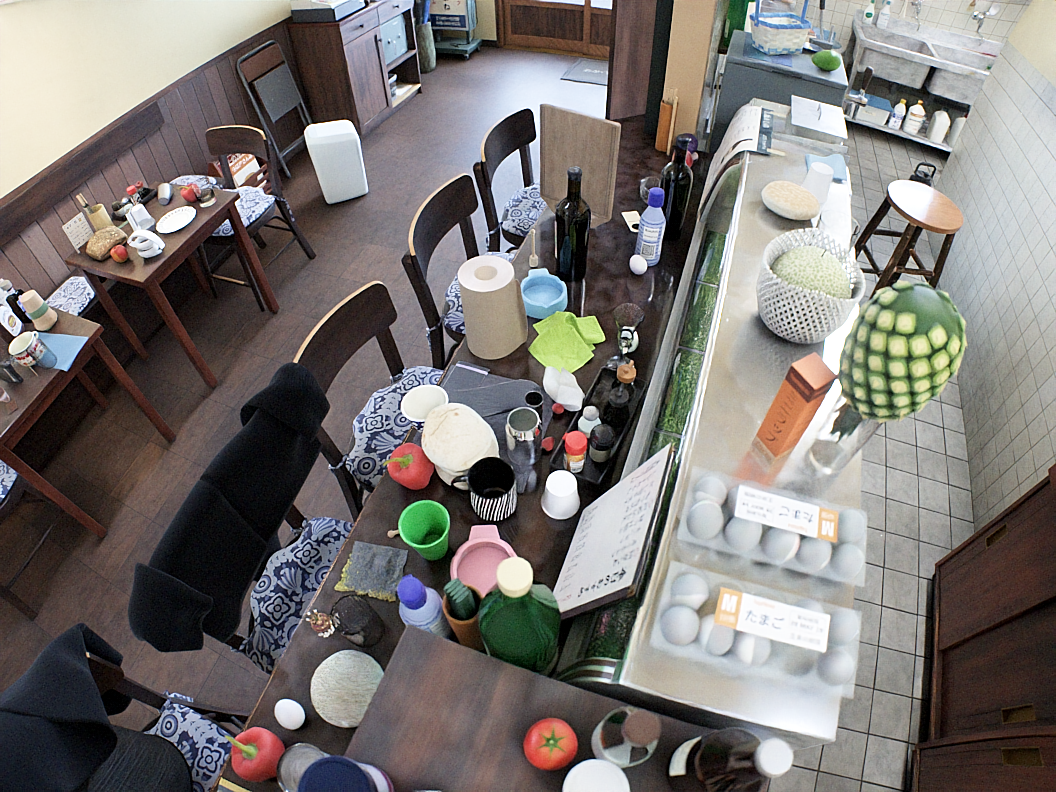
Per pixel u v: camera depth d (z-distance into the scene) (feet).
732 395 2.753
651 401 3.604
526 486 3.503
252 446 3.700
